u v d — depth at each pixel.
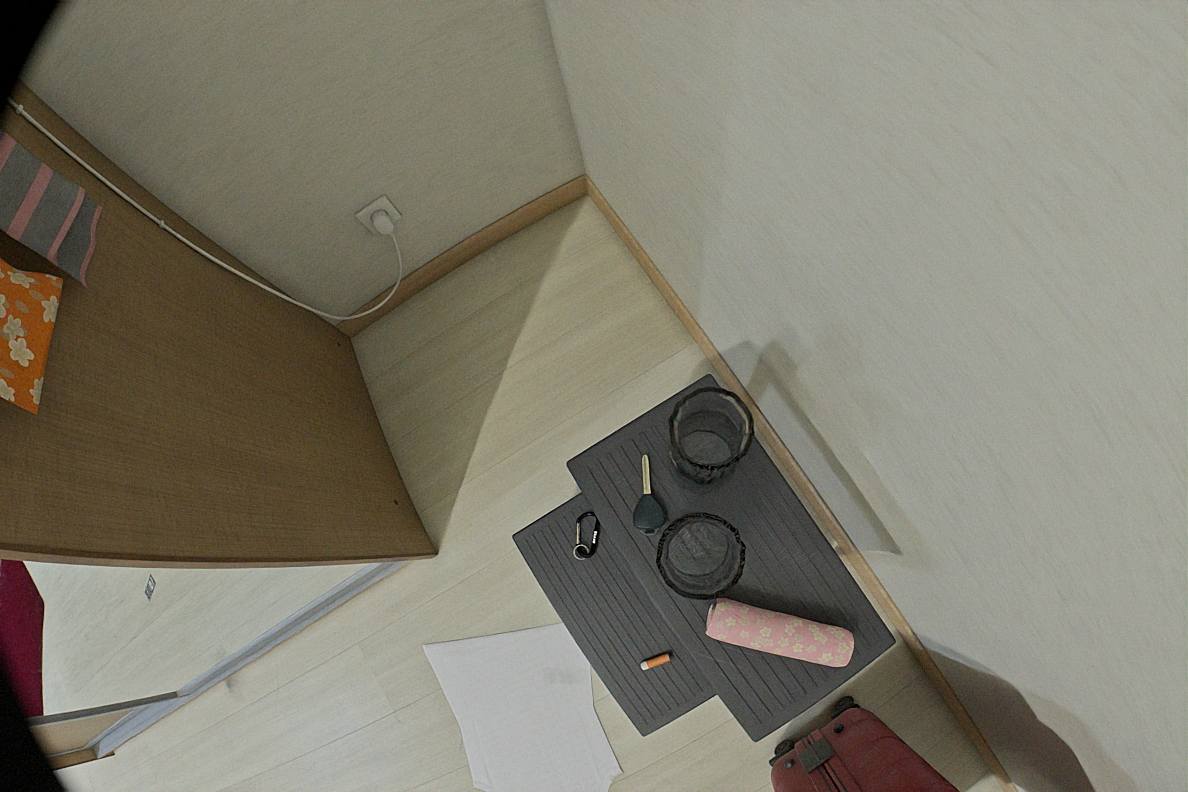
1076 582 0.347
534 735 0.852
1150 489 0.235
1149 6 0.105
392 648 0.892
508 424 1.056
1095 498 0.289
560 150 1.060
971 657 0.662
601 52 0.629
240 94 0.463
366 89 0.625
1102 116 0.159
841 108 0.321
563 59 0.794
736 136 0.476
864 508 0.771
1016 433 0.347
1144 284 0.186
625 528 0.540
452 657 0.893
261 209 0.655
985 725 0.752
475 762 0.821
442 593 0.939
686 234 0.797
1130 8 0.113
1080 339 0.246
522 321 1.130
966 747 0.849
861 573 0.953
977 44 0.194
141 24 0.254
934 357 0.401
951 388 0.401
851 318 0.494
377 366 1.088
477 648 0.904
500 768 0.821
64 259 0.236
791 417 0.856
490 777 0.813
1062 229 0.219
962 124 0.240
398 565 0.870
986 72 0.202
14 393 0.141
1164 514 0.228
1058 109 0.179
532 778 0.819
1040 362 0.288
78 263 0.259
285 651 0.860
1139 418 0.225
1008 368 0.322
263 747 0.764
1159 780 0.285
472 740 0.838
